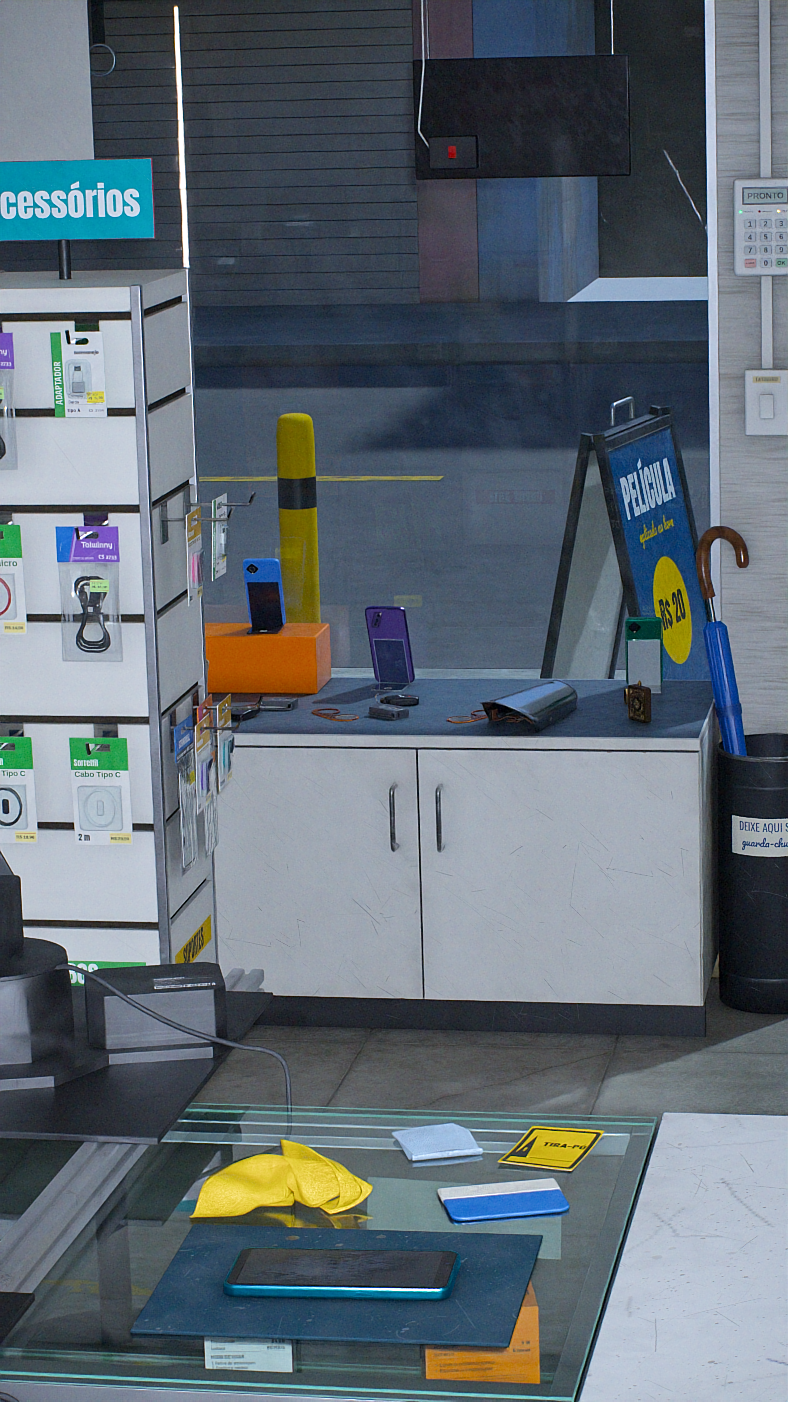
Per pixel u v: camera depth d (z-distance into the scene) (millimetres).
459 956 5886
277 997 6019
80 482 4094
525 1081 5679
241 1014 2816
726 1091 5595
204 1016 2710
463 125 6040
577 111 5998
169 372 4184
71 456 4089
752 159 5917
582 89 5988
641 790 5764
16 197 4164
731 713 5996
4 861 2748
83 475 4092
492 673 9125
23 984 2666
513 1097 5598
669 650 7458
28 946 2745
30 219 4167
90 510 4108
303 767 5864
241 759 5881
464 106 6032
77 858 4198
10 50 6211
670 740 5734
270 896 5925
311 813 5879
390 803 5811
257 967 5958
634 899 5807
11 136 6245
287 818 5889
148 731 4146
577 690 6158
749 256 5930
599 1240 2400
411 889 5876
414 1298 2264
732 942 6021
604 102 5986
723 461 6039
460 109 6034
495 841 5830
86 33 6178
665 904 5799
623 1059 5780
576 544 7361
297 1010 6018
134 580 4108
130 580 4109
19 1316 2182
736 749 6003
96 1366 2201
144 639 4122
